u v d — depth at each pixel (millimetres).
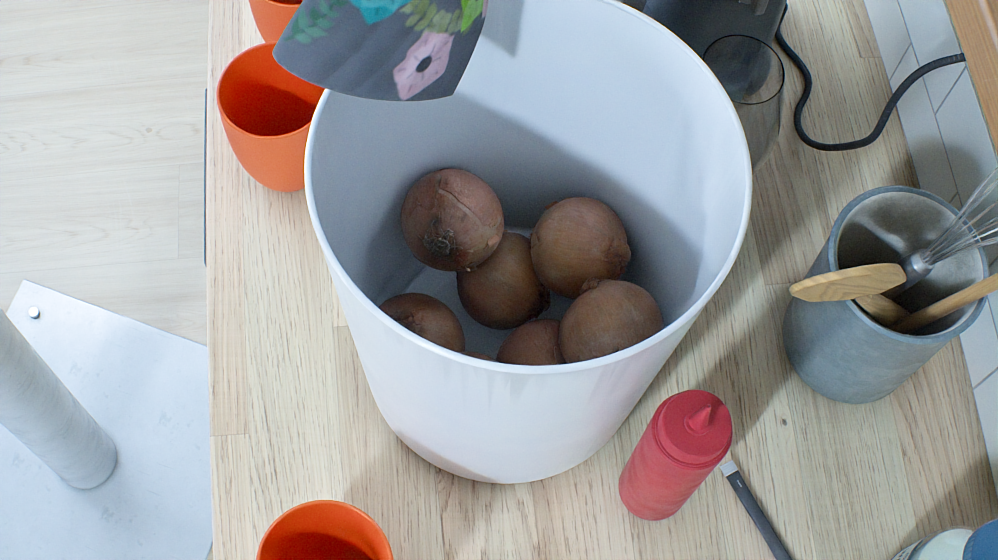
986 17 466
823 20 1088
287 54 615
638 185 847
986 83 472
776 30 1072
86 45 2128
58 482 1781
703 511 894
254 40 1054
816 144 990
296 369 929
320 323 945
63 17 2153
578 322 816
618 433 917
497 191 932
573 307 828
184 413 1837
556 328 870
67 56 2117
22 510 1760
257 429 908
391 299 886
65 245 1960
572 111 826
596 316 810
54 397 1500
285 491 889
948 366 949
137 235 1973
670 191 810
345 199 784
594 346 809
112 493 1779
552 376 624
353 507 765
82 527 1754
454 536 880
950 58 798
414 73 659
